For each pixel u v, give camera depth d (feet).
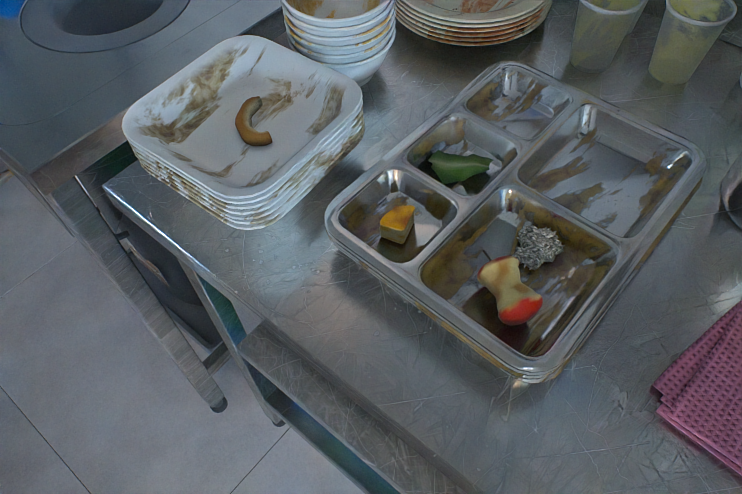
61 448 4.458
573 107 2.043
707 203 1.978
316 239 1.955
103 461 4.387
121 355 4.899
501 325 1.664
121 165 2.514
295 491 4.207
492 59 2.478
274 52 2.111
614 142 2.055
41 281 5.374
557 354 1.501
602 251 1.729
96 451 4.434
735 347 1.626
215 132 2.020
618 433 1.540
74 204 2.437
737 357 1.609
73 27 3.109
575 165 2.013
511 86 2.223
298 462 4.326
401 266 1.680
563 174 1.991
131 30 2.770
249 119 1.996
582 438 1.536
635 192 1.931
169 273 4.179
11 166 2.428
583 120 2.080
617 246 1.691
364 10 2.320
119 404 4.646
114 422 4.561
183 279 4.222
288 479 4.258
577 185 1.959
